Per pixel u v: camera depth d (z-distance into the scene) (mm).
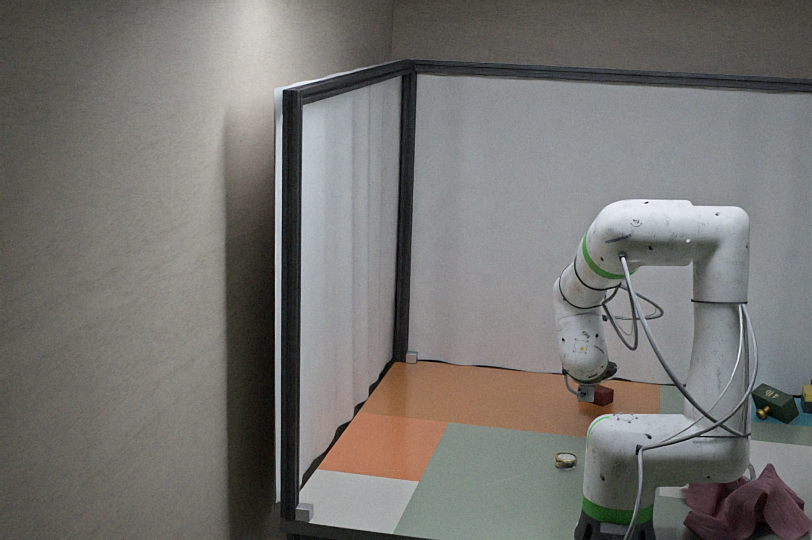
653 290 2979
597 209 2977
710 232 2059
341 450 2528
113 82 1606
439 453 2530
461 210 3040
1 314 1384
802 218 2867
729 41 2865
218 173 2002
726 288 2066
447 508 2261
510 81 2944
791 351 2950
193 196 1907
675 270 2960
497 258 3060
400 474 2413
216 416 2090
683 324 2995
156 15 1717
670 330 2997
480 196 3026
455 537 2142
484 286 3084
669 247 2049
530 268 3035
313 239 2302
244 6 2049
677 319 2991
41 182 1447
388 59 3056
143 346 1773
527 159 2974
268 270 2293
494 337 3112
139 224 1724
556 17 2957
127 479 1757
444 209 3063
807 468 2507
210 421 2064
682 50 2898
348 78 2311
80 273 1563
